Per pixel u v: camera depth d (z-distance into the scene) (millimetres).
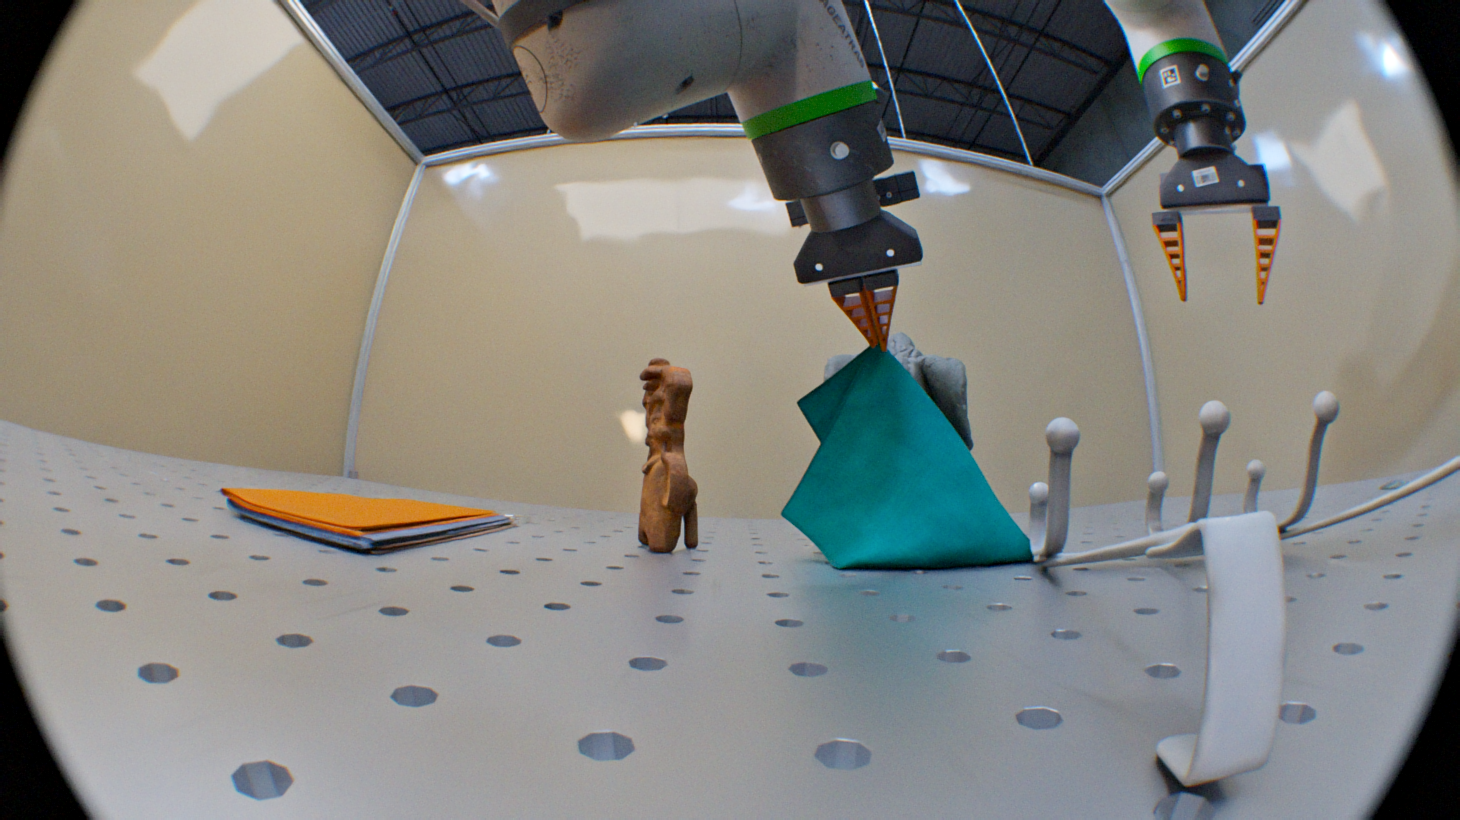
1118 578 178
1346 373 234
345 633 94
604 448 761
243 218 420
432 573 189
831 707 96
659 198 860
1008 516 279
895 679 110
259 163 421
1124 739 52
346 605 115
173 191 255
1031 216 856
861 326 381
